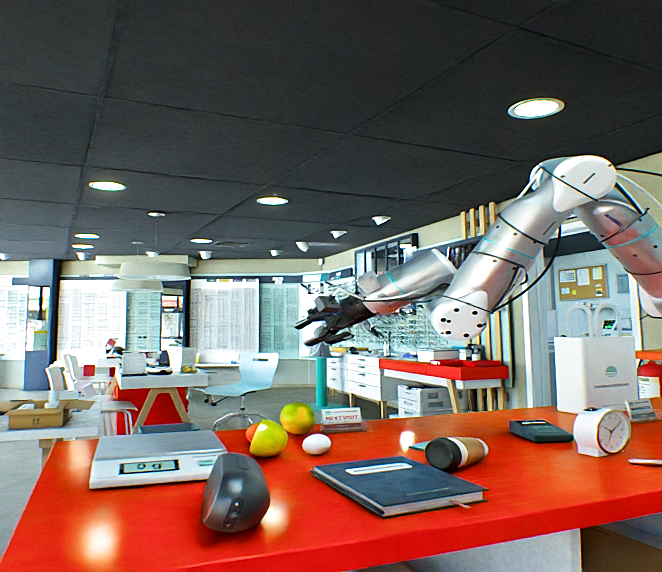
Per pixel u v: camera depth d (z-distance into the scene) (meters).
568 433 1.076
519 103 2.520
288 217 5.222
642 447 1.014
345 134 2.940
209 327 8.103
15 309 8.317
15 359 8.230
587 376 1.398
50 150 3.150
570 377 1.430
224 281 8.320
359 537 0.599
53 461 0.941
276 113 2.641
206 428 5.002
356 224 5.616
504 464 0.909
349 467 0.842
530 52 2.045
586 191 0.938
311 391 7.771
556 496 0.734
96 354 8.189
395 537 0.606
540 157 3.369
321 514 0.675
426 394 4.709
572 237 6.549
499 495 0.743
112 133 2.887
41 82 2.258
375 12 1.774
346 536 0.602
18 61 2.069
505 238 0.990
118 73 2.191
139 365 3.892
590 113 2.652
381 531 0.616
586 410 0.988
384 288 1.136
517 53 2.053
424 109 2.603
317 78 2.263
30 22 1.798
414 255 5.700
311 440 0.981
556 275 8.400
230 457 0.694
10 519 2.606
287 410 1.171
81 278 8.345
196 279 8.350
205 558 0.545
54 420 1.895
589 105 2.553
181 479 0.809
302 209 4.865
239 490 0.594
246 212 4.974
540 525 0.675
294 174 3.727
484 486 0.786
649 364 3.136
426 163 3.491
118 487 0.790
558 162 0.976
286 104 2.532
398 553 0.606
